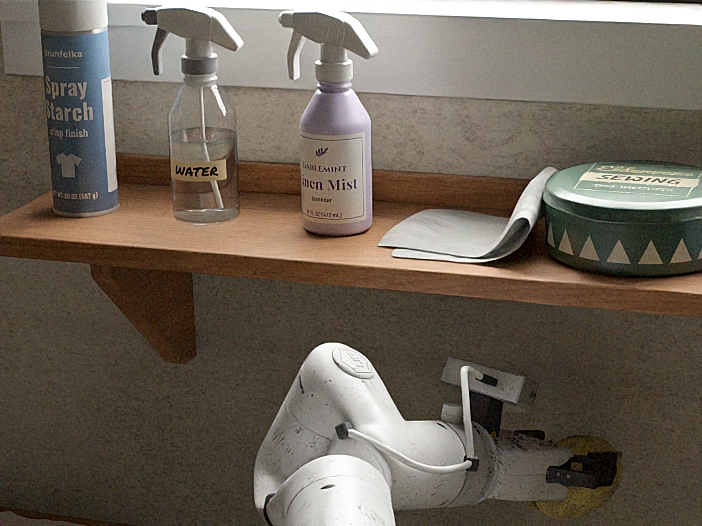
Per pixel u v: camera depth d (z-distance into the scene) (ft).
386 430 4.857
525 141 5.704
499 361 5.957
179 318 6.149
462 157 5.789
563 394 5.917
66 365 6.523
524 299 5.083
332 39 5.369
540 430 5.652
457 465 4.919
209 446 6.425
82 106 5.657
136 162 6.120
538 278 5.067
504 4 5.749
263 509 4.811
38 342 6.534
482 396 5.170
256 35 5.856
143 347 6.393
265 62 5.874
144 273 5.854
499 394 5.118
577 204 5.060
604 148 5.626
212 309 6.256
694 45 5.361
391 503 4.589
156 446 6.499
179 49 5.961
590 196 5.072
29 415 6.641
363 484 4.496
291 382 6.238
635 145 5.591
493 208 5.747
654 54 5.448
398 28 5.649
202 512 6.517
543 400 5.946
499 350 5.945
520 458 5.131
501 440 5.189
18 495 6.766
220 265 5.370
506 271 5.134
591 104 5.561
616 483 5.523
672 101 5.472
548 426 5.968
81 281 6.397
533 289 5.065
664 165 5.384
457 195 5.773
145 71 6.026
